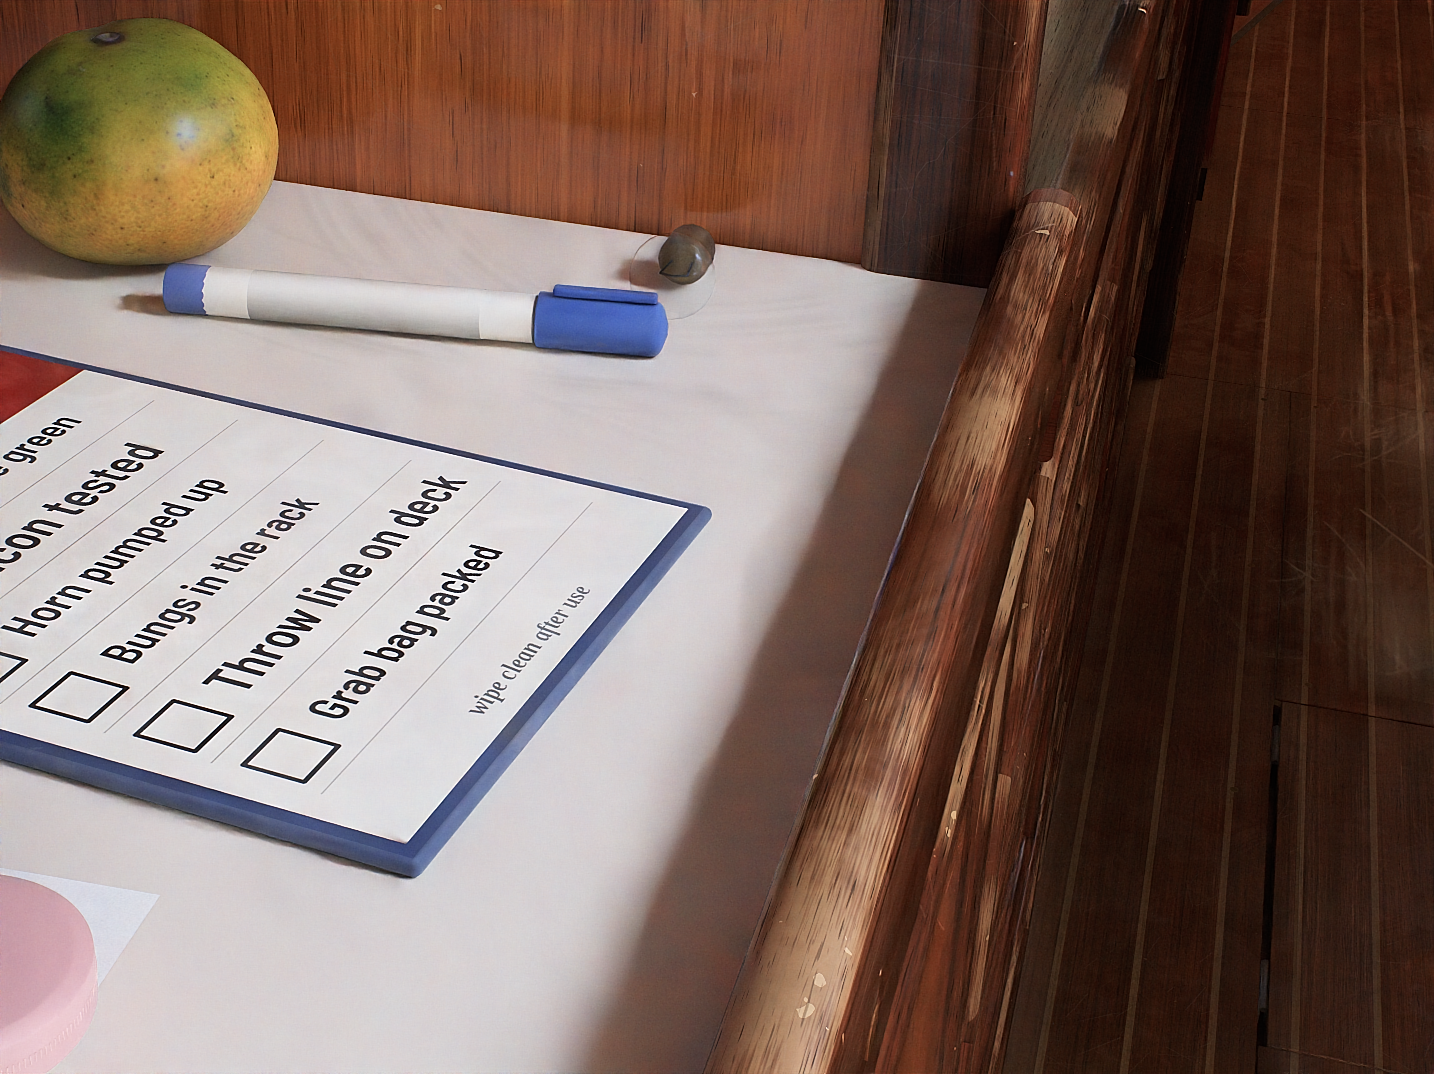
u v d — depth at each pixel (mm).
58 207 628
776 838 438
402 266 673
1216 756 2066
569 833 436
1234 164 3467
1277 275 3085
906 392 615
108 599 493
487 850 430
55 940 381
